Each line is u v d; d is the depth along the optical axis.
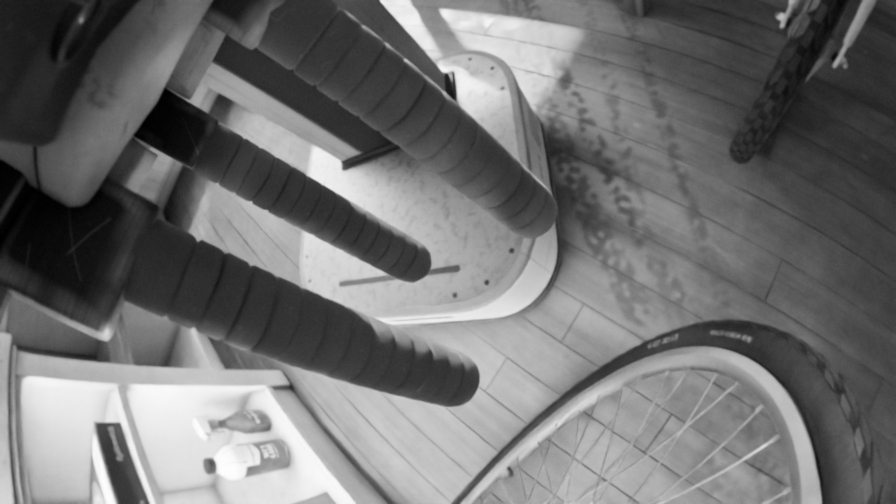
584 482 0.612
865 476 0.095
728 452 0.490
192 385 0.781
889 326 0.357
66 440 0.567
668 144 0.675
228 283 0.061
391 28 0.500
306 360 0.072
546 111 0.837
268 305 0.066
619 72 0.760
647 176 0.688
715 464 0.496
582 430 0.644
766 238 0.538
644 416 0.592
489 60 0.629
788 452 0.172
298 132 0.621
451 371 0.094
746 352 0.297
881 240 0.394
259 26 0.057
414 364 0.087
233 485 0.977
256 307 0.064
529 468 0.674
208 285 0.059
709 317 0.572
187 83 0.075
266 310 0.065
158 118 0.083
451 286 0.568
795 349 0.226
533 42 0.897
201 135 0.091
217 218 1.530
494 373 0.763
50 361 0.510
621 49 0.767
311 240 0.754
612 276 0.687
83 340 1.091
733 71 0.616
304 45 0.062
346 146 0.678
